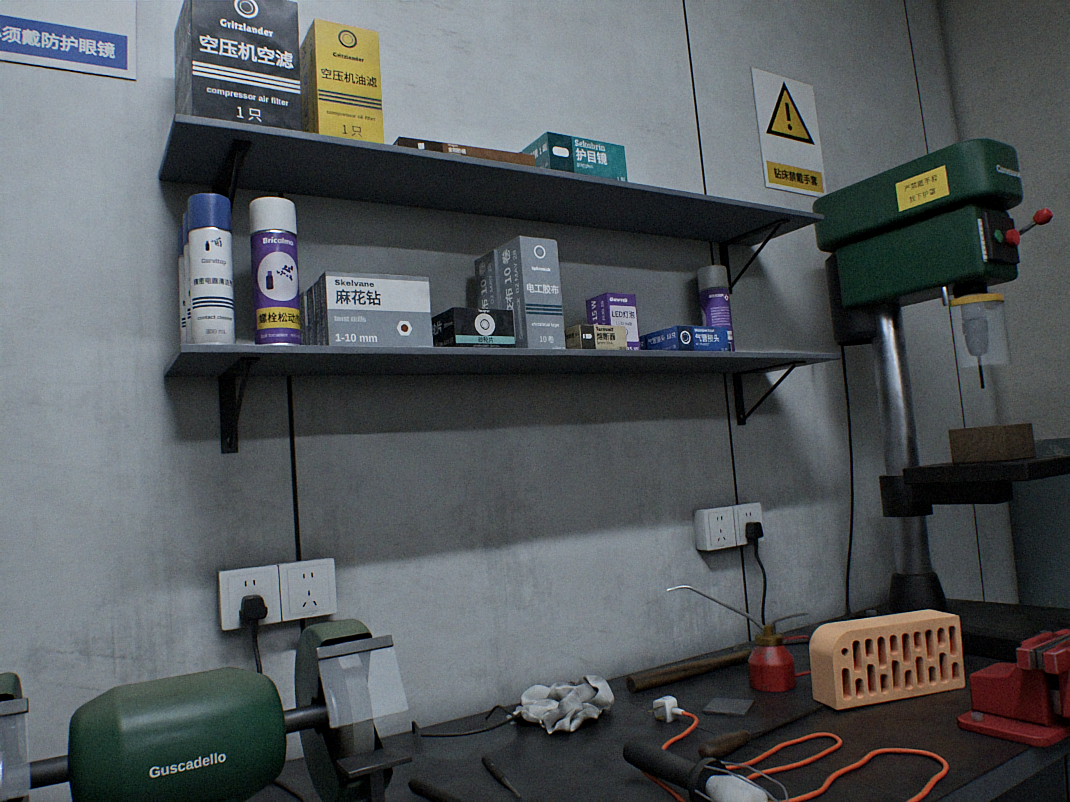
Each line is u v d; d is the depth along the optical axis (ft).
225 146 3.529
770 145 6.325
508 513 4.673
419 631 4.295
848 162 6.882
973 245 4.804
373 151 3.731
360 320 3.620
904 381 5.470
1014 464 4.448
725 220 5.299
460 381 4.610
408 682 4.227
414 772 3.555
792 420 6.081
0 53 3.529
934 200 4.951
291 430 4.061
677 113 5.821
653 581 5.182
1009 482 4.936
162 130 3.890
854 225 5.477
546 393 4.914
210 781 2.287
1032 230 7.366
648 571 5.170
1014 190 4.837
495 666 4.509
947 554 6.981
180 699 2.342
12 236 3.490
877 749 3.306
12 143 3.529
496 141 4.941
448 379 4.570
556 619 4.759
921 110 7.650
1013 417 7.574
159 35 3.932
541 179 4.281
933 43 7.953
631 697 4.449
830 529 6.170
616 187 4.498
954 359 7.408
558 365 4.524
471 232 4.767
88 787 2.141
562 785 3.284
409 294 3.764
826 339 6.417
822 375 6.335
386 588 4.227
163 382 3.763
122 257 3.728
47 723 3.339
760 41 6.445
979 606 5.298
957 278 4.907
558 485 4.880
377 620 4.179
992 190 4.734
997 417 7.708
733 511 5.481
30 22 3.609
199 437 3.821
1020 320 7.493
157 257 3.813
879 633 3.978
